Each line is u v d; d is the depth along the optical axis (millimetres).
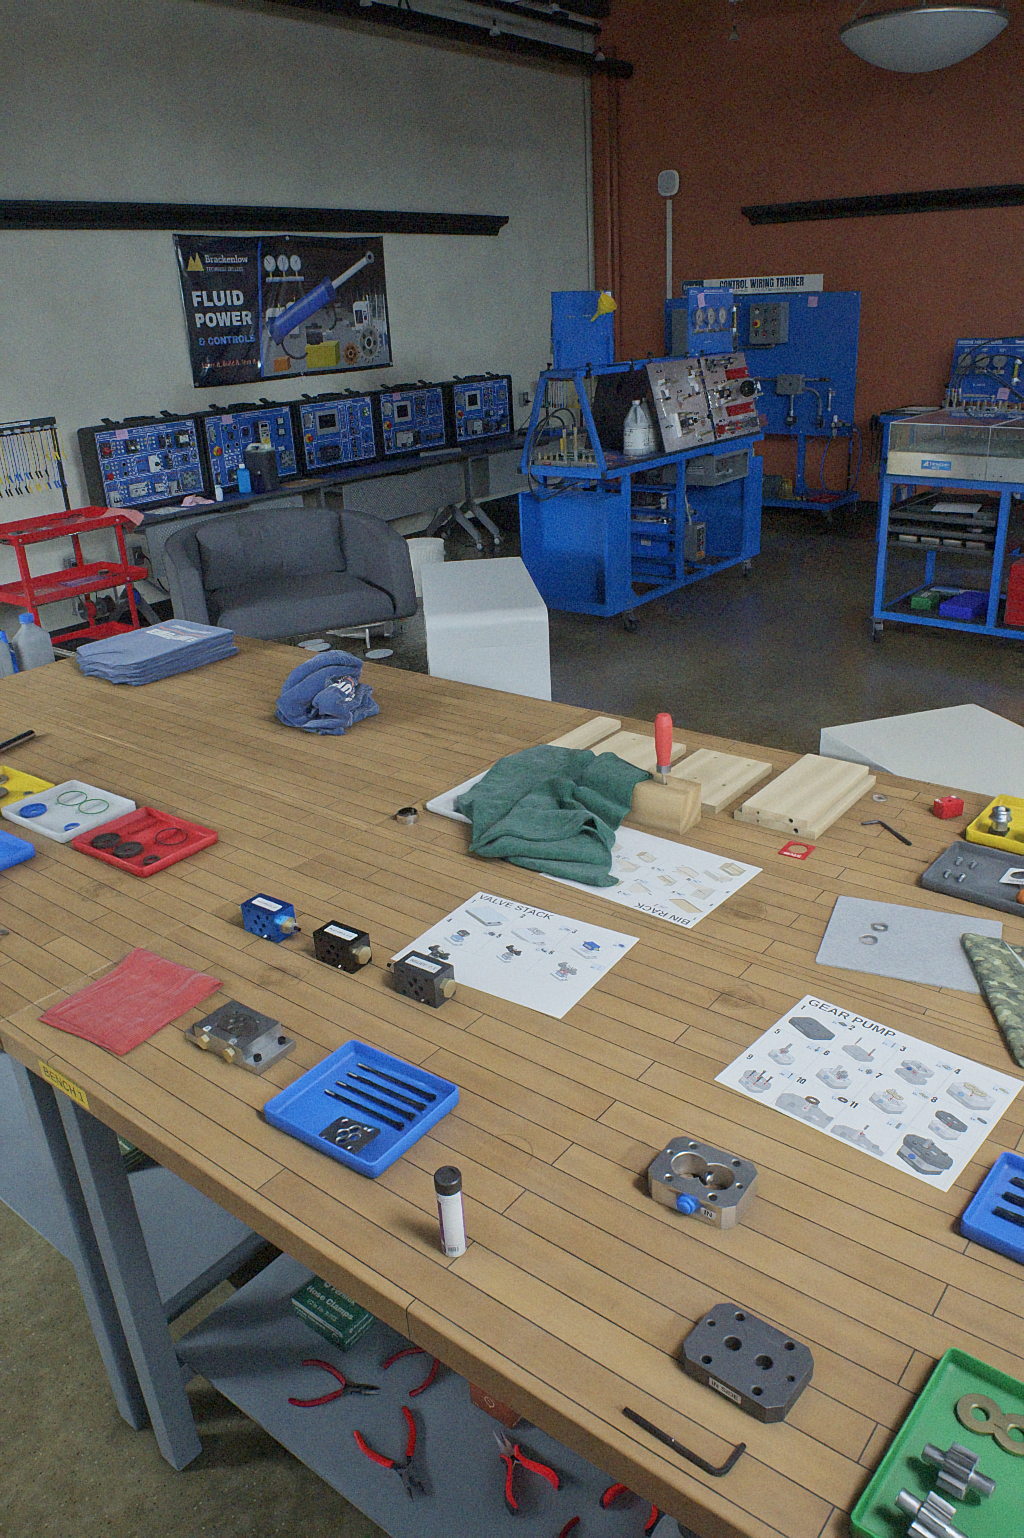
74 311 6111
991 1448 822
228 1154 1175
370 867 1775
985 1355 901
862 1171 1106
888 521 5518
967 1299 954
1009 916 1540
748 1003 1384
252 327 7081
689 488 7257
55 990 1485
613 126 9242
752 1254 1017
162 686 2719
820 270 8656
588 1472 1512
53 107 5750
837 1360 907
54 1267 2159
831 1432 847
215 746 2315
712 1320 929
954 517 5292
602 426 6468
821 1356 911
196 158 6491
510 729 2322
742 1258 1013
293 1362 1701
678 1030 1340
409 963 1427
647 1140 1166
